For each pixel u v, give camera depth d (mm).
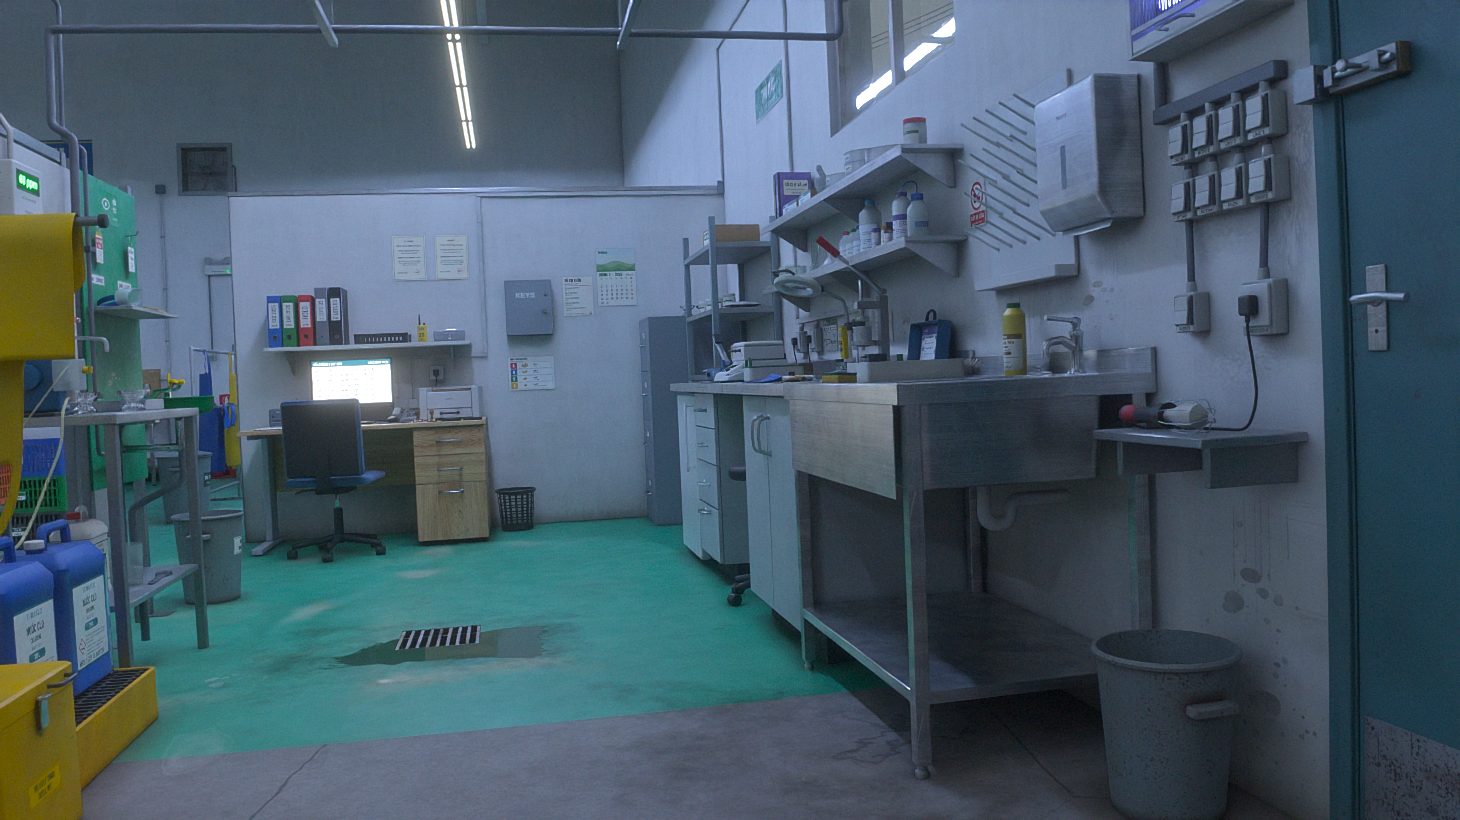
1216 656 2199
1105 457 2716
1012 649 2706
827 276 4639
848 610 3236
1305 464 2013
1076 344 2715
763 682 3203
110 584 3334
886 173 3865
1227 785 2101
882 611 3202
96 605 2913
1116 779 2144
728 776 2459
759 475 3840
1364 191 1831
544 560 5570
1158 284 2455
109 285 4179
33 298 2257
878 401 2469
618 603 4425
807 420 3092
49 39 3722
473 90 12675
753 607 4242
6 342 2238
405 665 3561
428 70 12566
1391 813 1822
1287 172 2011
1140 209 2481
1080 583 2865
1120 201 2470
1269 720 2140
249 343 6655
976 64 3336
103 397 3923
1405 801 1791
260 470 6679
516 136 12784
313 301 6579
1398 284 1769
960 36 3440
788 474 3434
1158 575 2508
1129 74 2474
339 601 4689
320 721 2981
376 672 3485
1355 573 1891
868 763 2500
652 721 2880
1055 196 2643
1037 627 2918
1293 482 2048
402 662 3602
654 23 10003
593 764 2571
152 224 11977
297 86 12271
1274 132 2006
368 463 6655
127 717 2810
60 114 3829
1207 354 2292
